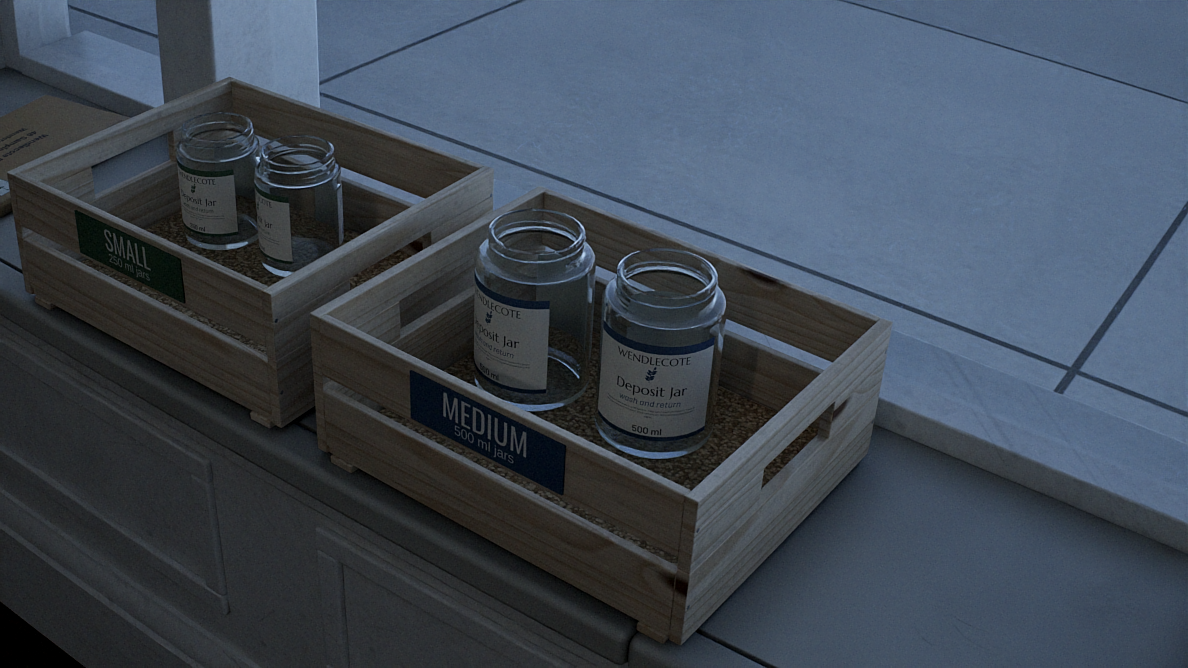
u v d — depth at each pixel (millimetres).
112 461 1216
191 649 1245
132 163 1358
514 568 898
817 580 901
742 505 838
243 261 1175
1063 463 980
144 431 1146
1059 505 975
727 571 857
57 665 1402
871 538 938
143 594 1276
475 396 858
